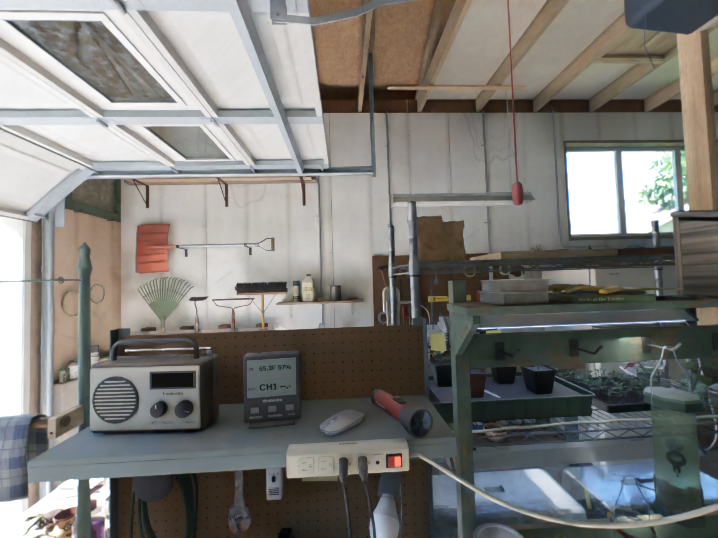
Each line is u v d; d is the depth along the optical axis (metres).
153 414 0.677
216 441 0.660
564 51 2.675
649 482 2.475
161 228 3.048
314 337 0.883
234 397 0.865
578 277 2.676
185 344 0.865
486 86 2.875
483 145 3.326
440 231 1.100
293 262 3.187
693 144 1.332
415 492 0.880
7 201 1.989
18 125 1.672
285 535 0.785
